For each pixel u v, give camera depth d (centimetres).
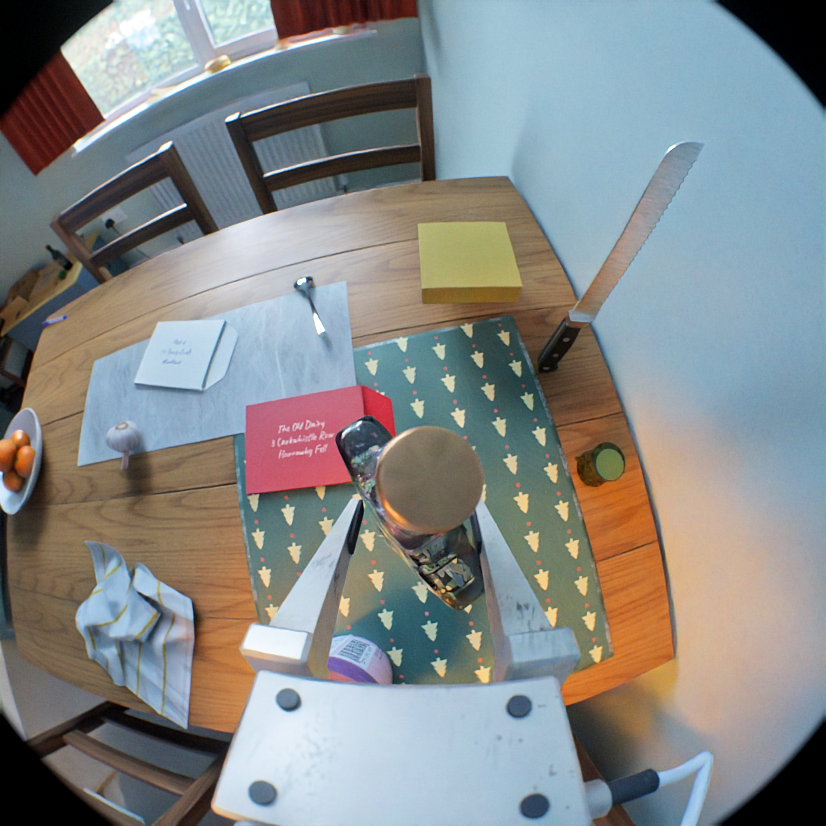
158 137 86.3
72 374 47.2
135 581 32.8
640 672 28.4
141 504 38.3
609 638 30.5
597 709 51.8
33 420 41.6
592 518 35.4
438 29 62.3
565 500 36.4
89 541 34.1
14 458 35.5
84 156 79.5
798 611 13.6
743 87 9.8
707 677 23.3
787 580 15.6
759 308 17.7
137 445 41.1
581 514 35.7
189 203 57.4
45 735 18.6
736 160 14.4
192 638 31.9
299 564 35.5
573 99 30.6
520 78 39.6
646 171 25.2
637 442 39.9
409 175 150.0
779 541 17.2
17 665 77.8
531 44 31.6
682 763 22.0
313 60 84.1
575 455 38.0
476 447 39.0
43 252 109.4
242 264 51.2
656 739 29.6
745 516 21.6
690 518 30.0
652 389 35.2
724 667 21.0
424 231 40.0
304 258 50.4
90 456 41.0
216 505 38.0
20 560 34.6
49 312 113.0
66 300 112.7
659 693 32.0
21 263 105.1
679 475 31.8
